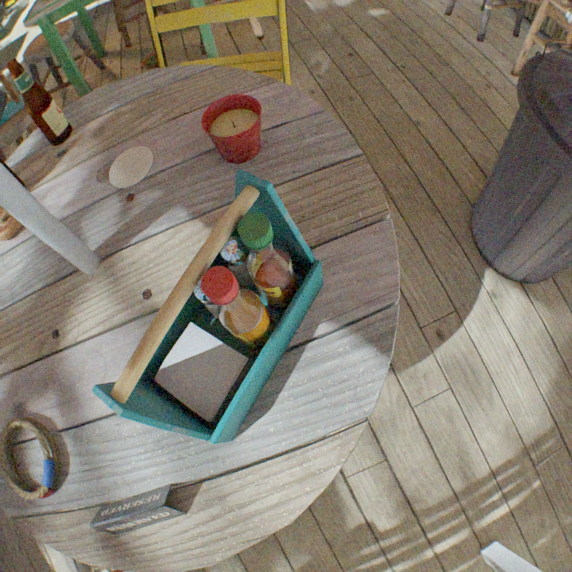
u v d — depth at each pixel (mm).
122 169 584
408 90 1679
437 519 931
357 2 2077
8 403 401
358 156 601
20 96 1092
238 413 382
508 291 1255
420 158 1497
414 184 1441
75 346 453
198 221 542
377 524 930
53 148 622
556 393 1093
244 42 1865
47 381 426
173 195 563
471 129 1579
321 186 568
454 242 1336
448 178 1456
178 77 693
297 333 474
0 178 287
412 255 1312
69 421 404
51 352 447
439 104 1643
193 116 638
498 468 995
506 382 1119
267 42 1858
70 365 440
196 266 304
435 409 1088
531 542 866
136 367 266
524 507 928
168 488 368
